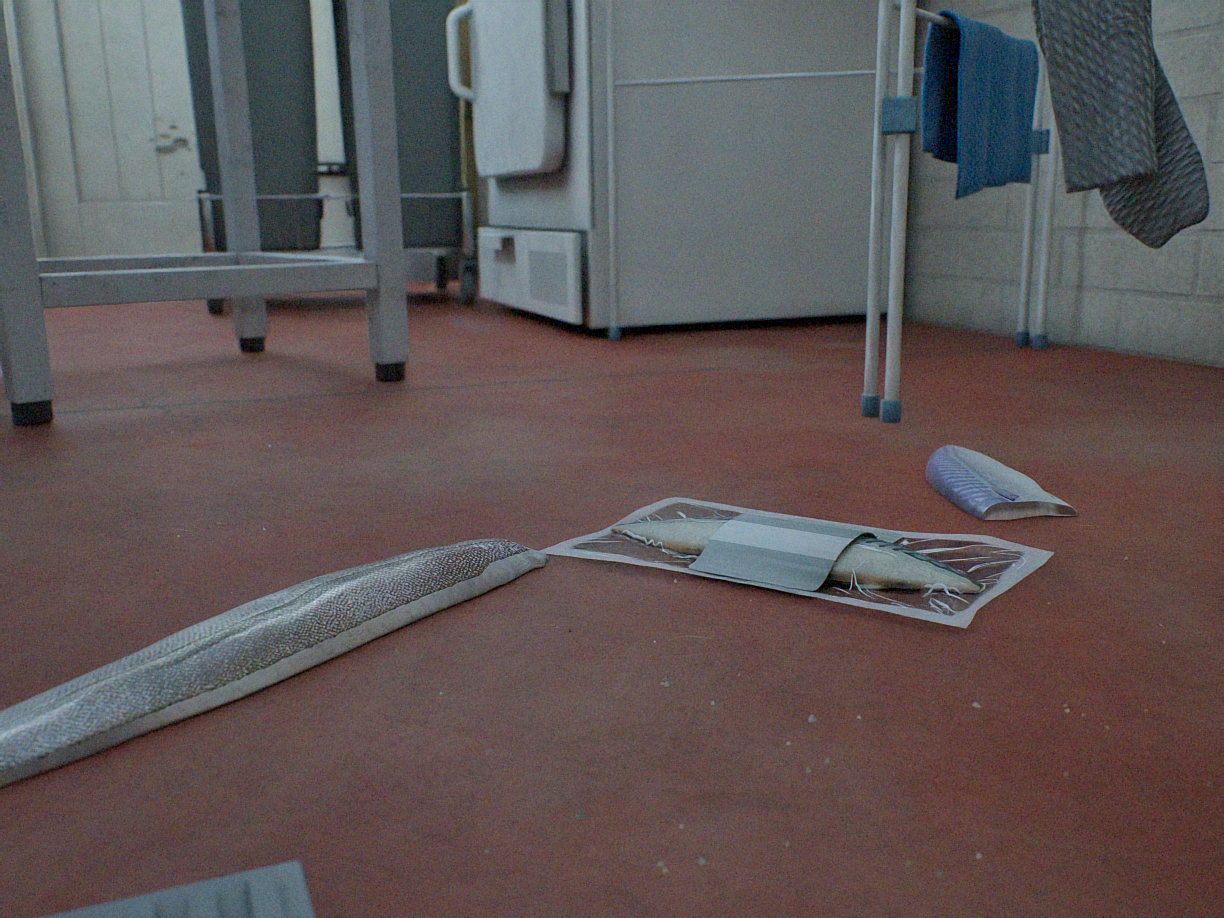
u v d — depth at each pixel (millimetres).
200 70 2106
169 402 1197
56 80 2914
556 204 1809
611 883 338
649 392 1220
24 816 383
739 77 1573
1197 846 355
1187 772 401
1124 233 1451
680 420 1059
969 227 1732
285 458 921
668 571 624
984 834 362
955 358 1447
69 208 2980
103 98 2968
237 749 426
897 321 1014
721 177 1737
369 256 1291
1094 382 1242
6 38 1014
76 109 2952
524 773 404
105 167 3000
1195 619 544
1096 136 935
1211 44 1311
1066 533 685
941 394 1181
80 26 2919
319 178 3174
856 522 714
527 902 330
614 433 1003
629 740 428
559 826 370
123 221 3029
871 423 1032
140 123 3008
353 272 1263
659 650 513
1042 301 1506
